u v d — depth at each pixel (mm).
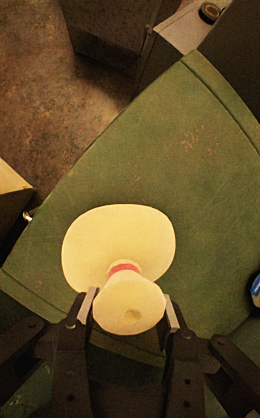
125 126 184
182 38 307
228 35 221
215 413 186
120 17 485
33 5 702
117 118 181
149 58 406
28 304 213
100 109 958
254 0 139
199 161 203
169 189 205
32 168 974
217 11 279
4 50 760
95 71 898
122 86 942
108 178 193
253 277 260
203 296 249
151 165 197
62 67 861
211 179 210
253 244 243
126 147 189
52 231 197
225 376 59
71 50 840
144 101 180
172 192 206
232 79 312
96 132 985
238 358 54
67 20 571
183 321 89
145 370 376
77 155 999
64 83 889
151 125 187
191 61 174
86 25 582
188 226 219
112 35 610
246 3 150
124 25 524
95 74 902
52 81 874
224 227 227
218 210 220
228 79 321
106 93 940
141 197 203
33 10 714
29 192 904
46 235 197
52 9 735
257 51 210
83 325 78
